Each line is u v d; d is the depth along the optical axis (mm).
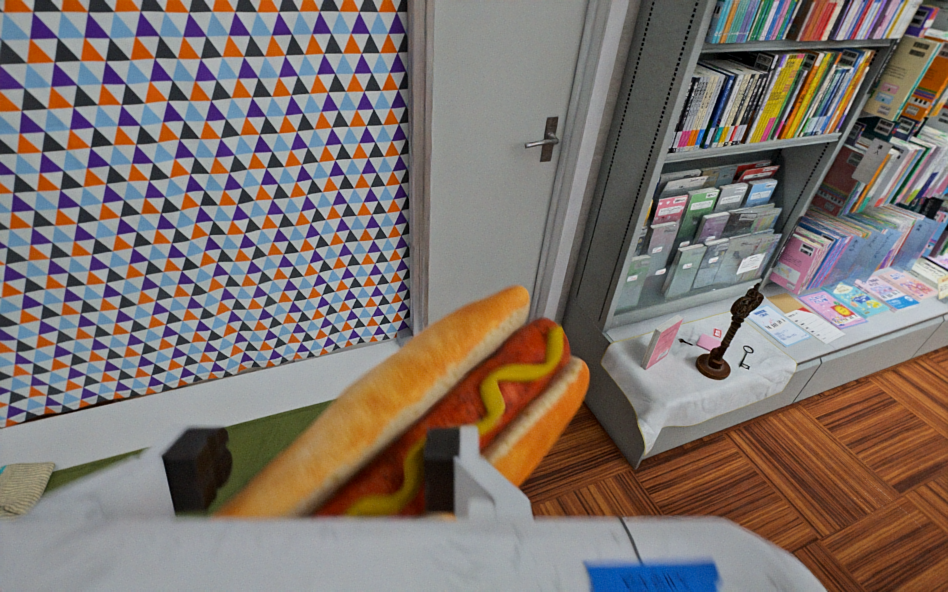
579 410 2070
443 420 162
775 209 1957
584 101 1543
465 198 1665
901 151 1808
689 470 1886
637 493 1798
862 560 1666
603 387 1953
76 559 87
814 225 2058
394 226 914
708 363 1762
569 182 1704
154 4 599
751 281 2102
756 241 1949
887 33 1482
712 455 1945
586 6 1425
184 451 132
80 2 570
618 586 82
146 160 692
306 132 756
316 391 959
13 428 853
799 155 1878
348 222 880
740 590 82
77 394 877
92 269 752
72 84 614
